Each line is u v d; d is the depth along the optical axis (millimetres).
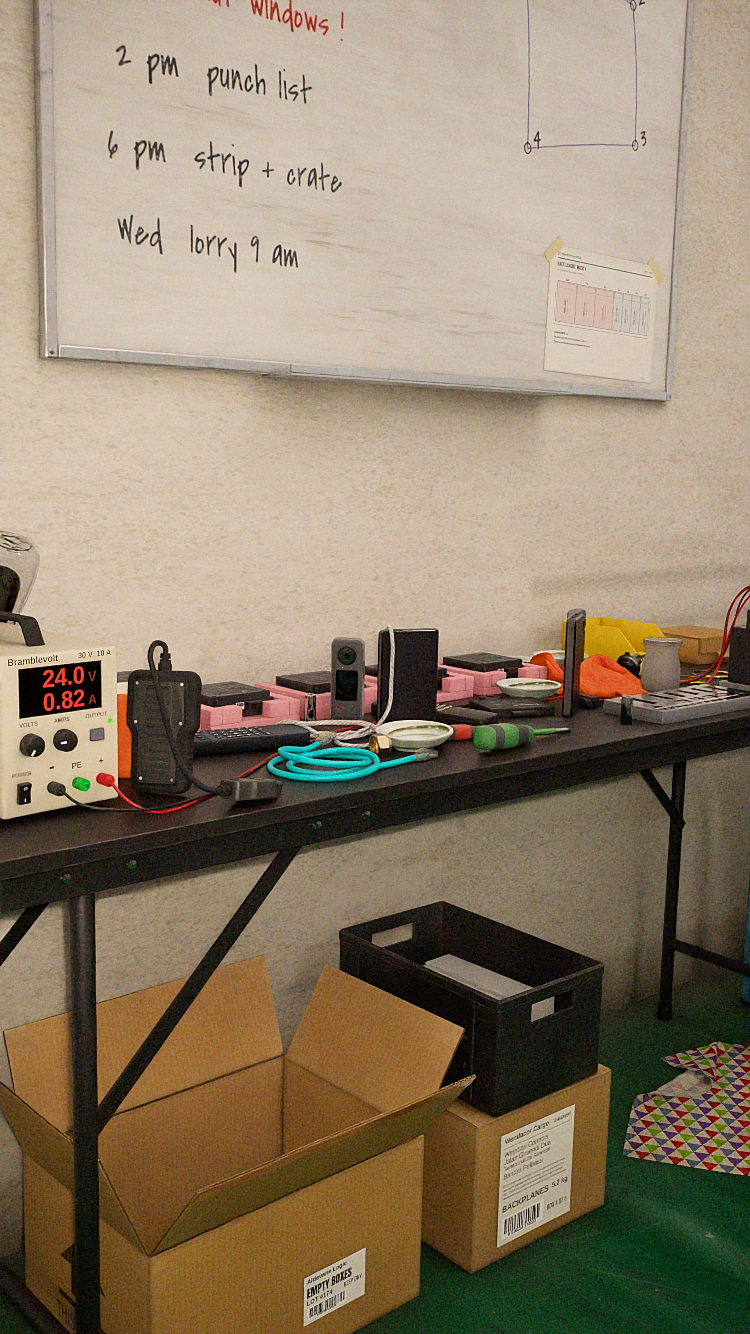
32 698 1253
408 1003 1827
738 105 2535
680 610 2637
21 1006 1785
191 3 1731
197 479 1852
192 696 1368
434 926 2144
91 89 1656
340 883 2136
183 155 1754
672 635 2384
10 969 1766
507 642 2317
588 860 2554
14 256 1633
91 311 1698
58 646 1298
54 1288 1628
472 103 2075
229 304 1833
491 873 2374
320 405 1976
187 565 1861
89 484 1743
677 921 2782
